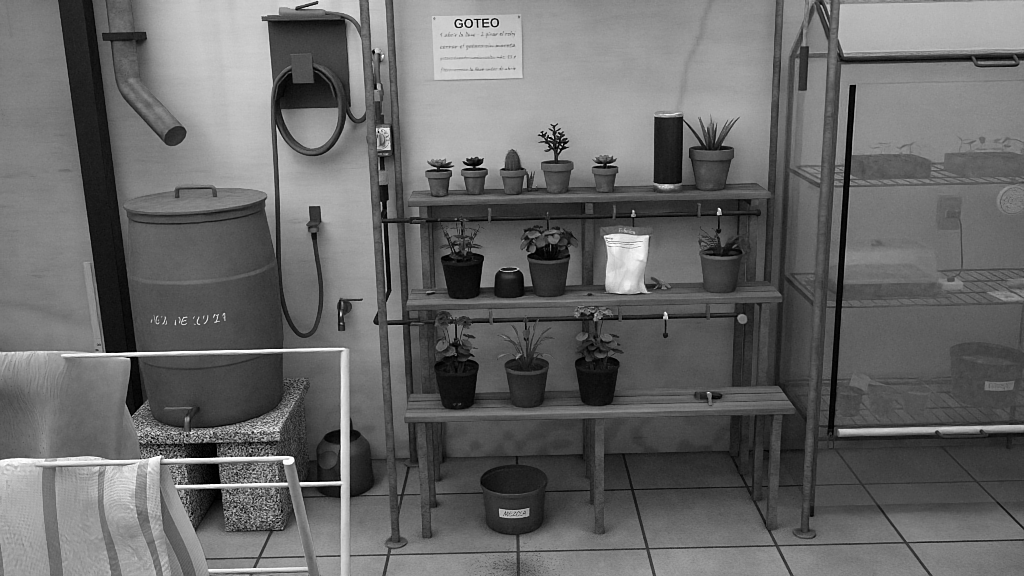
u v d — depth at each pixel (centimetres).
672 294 320.9
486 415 304.6
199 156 344.6
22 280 355.4
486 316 360.4
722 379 367.5
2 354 156.5
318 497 345.0
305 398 367.9
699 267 356.4
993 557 298.0
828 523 319.9
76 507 120.3
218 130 342.3
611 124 343.0
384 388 299.1
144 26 333.2
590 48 336.3
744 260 350.6
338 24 333.0
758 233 353.4
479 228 352.0
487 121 342.3
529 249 314.5
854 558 299.1
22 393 156.2
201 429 313.5
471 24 333.7
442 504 338.0
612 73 338.6
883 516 323.6
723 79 339.4
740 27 335.0
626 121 342.8
